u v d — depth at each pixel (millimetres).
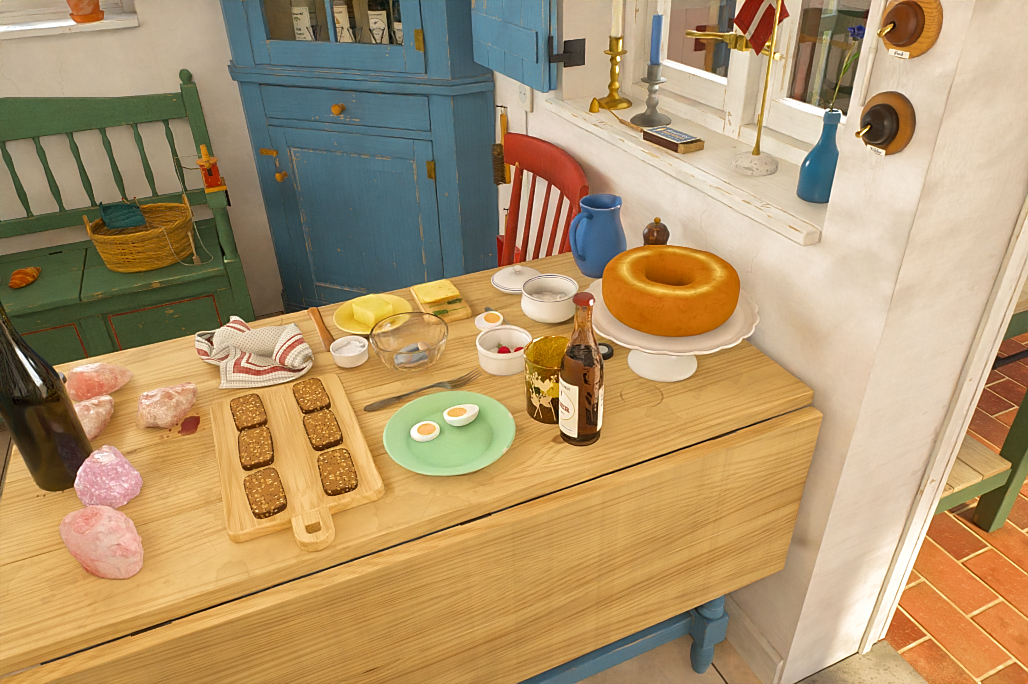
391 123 2189
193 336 1322
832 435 1166
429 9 1966
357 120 2226
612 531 1054
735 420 1087
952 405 1200
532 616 1076
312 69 2195
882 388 1098
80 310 2144
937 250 987
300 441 1037
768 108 1389
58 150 2318
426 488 974
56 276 2212
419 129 2164
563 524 1001
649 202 1503
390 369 1215
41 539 914
